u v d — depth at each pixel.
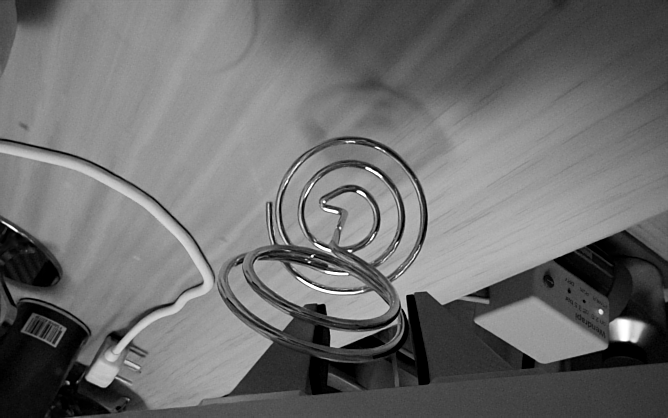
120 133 0.258
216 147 0.246
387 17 0.172
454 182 0.219
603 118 0.177
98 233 0.344
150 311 0.420
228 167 0.254
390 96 0.196
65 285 0.429
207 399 0.108
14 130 0.282
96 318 0.467
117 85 0.233
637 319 0.886
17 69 0.244
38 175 0.310
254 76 0.207
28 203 0.340
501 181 0.212
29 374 0.443
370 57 0.185
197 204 0.286
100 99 0.243
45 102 0.256
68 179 0.304
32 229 0.368
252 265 0.129
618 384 0.078
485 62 0.174
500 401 0.079
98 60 0.224
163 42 0.207
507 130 0.192
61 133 0.272
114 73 0.228
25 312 0.465
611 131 0.180
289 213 0.268
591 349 0.807
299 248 0.149
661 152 0.181
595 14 0.153
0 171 0.319
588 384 0.079
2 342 0.451
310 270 0.304
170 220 0.299
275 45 0.193
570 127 0.184
